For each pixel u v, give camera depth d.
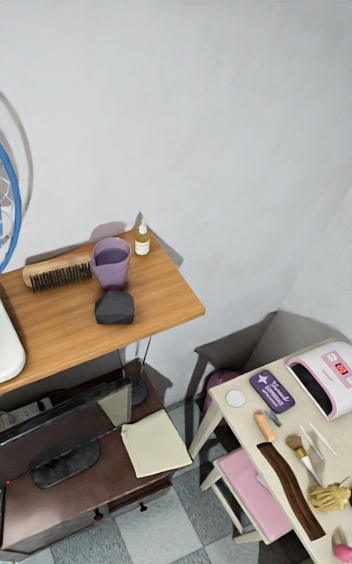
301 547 1.556
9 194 0.624
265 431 1.032
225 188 0.810
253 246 1.032
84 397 0.868
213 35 0.548
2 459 0.888
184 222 0.846
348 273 1.091
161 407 1.191
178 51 0.547
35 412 1.170
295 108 0.712
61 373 1.186
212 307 1.225
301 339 1.387
